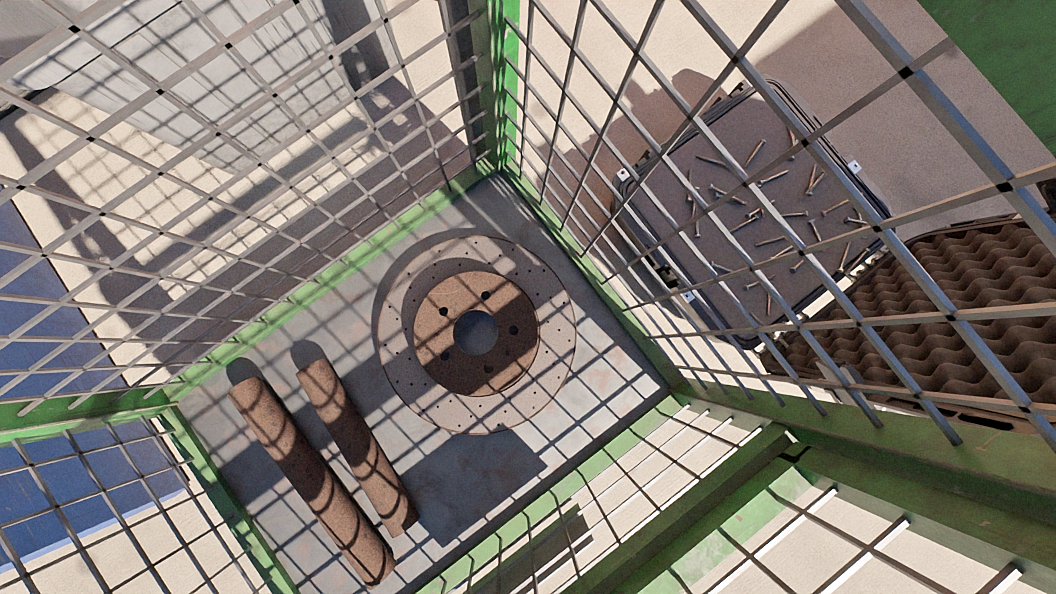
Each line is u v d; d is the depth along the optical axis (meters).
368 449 0.616
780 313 0.761
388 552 0.622
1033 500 0.198
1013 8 0.110
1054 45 0.108
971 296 0.560
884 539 0.249
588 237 0.581
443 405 0.639
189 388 0.652
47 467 0.626
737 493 0.360
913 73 0.149
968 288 0.564
